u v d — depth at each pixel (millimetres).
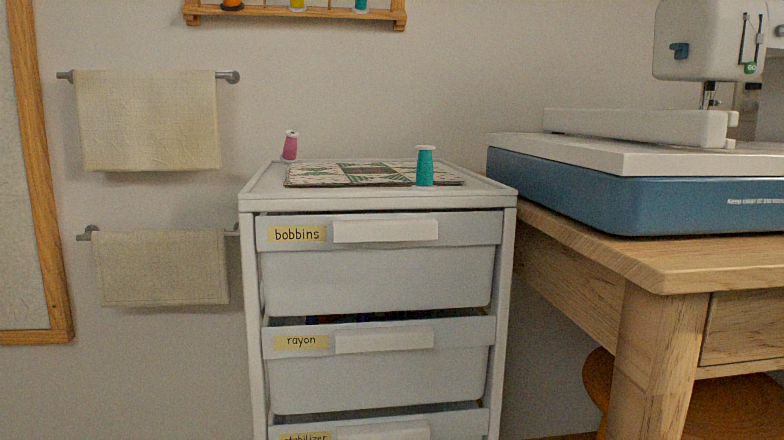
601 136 658
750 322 466
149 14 864
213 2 876
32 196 872
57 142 887
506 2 956
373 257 592
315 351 602
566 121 746
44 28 841
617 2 990
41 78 858
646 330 445
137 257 897
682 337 439
